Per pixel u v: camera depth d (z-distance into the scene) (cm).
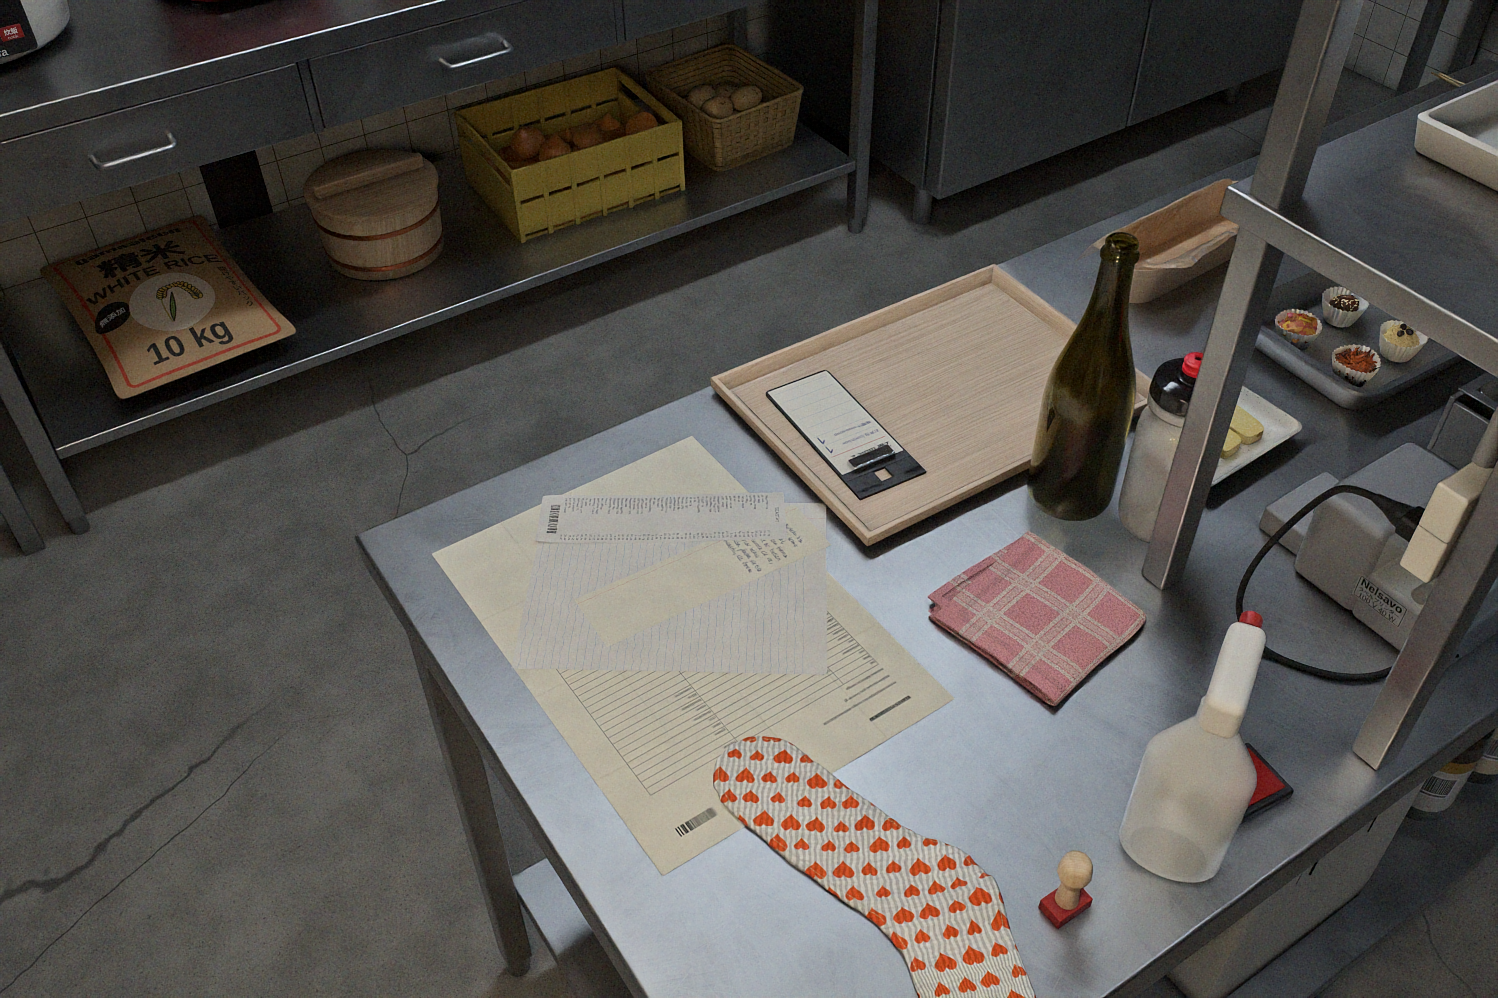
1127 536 129.6
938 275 309.0
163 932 191.9
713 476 135.9
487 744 112.5
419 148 307.0
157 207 280.6
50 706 221.1
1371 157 101.1
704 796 108.5
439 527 131.0
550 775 110.1
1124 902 101.6
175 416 246.7
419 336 293.3
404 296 270.0
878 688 116.3
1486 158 96.5
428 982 186.3
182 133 215.2
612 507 132.6
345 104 227.8
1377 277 90.4
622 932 100.1
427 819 205.2
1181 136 354.6
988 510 132.3
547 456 138.4
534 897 173.6
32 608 236.7
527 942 181.7
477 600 124.0
